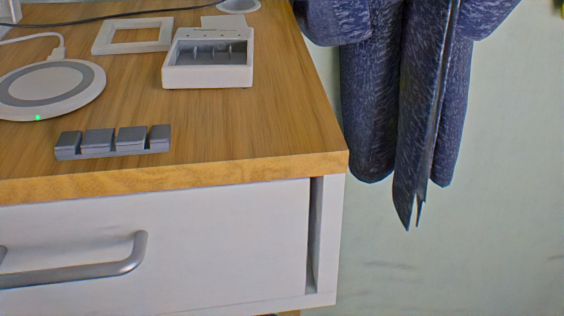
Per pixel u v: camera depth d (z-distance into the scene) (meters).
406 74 0.665
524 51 0.794
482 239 0.941
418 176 0.617
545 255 0.989
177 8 0.623
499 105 0.826
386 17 0.645
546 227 0.958
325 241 0.403
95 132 0.361
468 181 0.879
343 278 0.918
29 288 0.369
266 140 0.377
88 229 0.358
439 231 0.914
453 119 0.681
